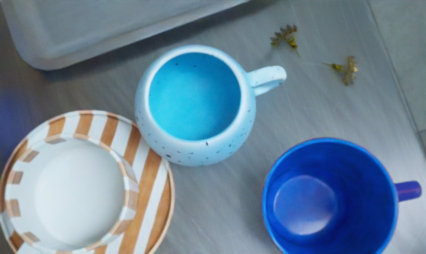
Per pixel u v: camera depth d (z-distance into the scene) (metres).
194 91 0.446
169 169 0.431
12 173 0.372
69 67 0.459
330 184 0.430
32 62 0.437
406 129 0.446
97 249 0.425
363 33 0.462
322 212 0.427
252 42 0.461
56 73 0.458
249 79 0.383
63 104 0.453
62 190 0.429
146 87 0.372
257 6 0.467
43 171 0.429
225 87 0.442
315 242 0.419
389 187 0.342
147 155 0.439
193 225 0.433
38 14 0.464
